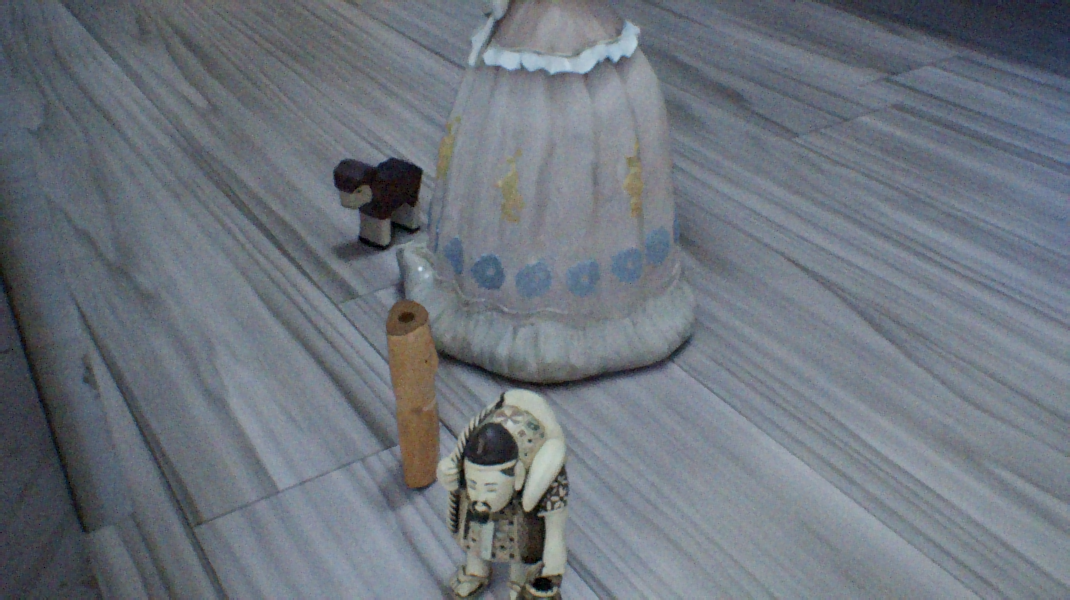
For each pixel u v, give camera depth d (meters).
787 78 1.067
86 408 0.373
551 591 0.463
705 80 1.068
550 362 0.627
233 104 1.041
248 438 0.605
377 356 0.671
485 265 0.634
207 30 1.240
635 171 0.607
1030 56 1.105
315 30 1.231
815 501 0.552
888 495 0.554
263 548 0.532
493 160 0.606
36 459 0.354
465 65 1.120
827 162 0.899
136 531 0.544
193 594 0.507
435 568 0.518
